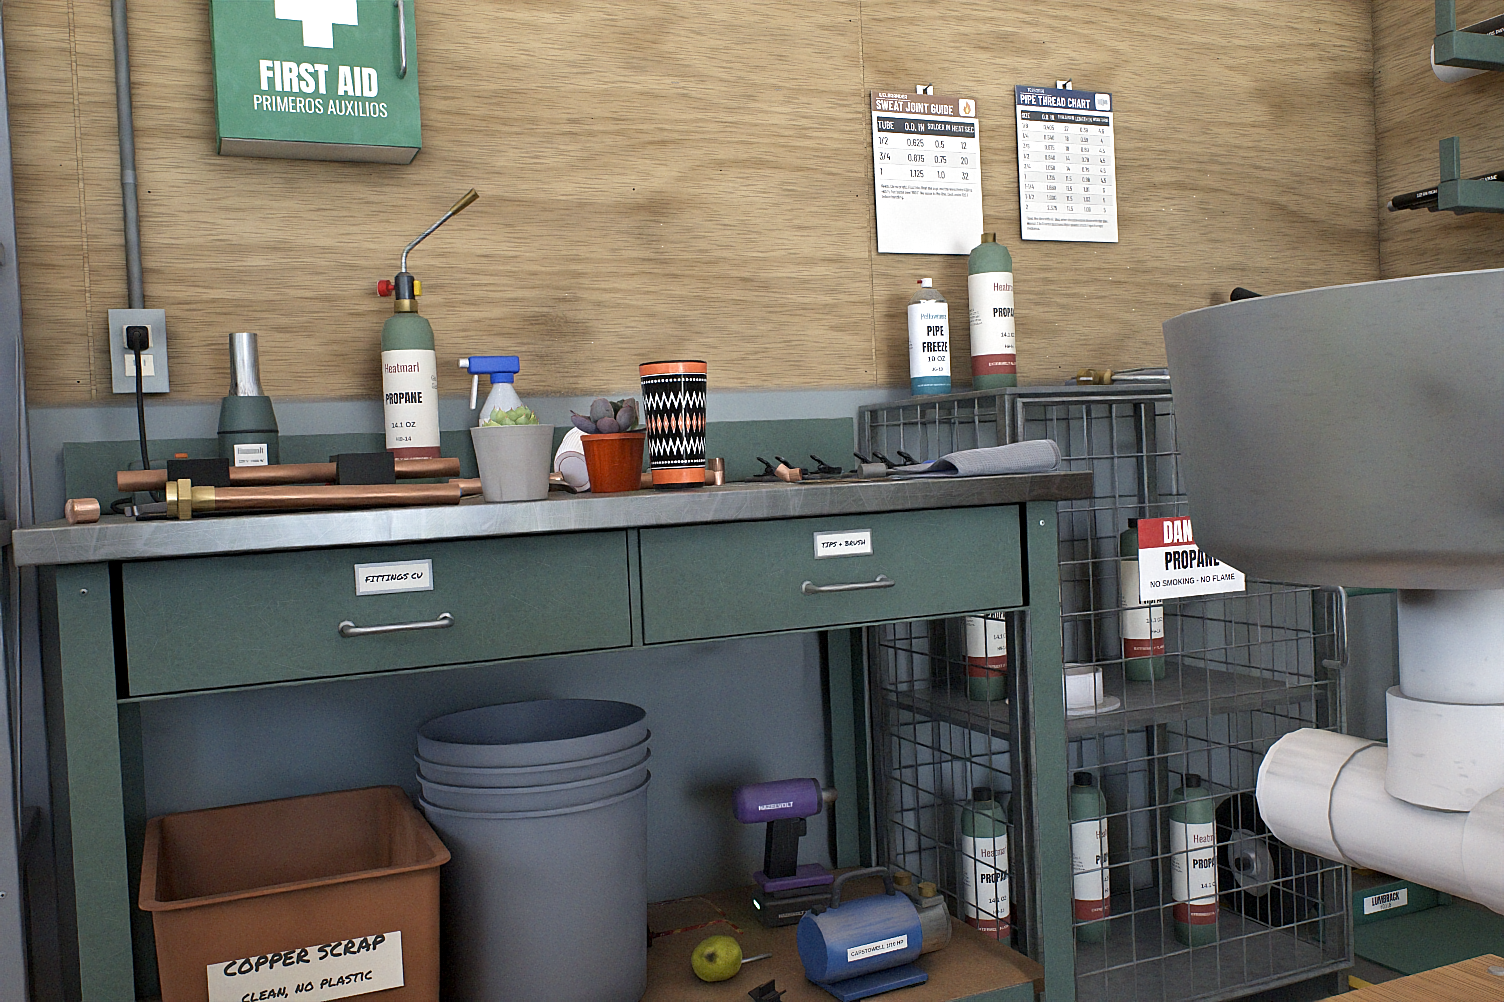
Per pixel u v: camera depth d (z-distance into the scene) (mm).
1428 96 2622
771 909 1933
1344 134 2707
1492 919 2412
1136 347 2499
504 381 1911
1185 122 2541
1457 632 528
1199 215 2557
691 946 1880
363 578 1336
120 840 1251
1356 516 472
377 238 1941
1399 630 556
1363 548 473
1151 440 2474
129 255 1795
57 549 1192
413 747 1967
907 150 2286
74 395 1784
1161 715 1978
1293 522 493
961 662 2000
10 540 1605
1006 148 2378
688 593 1479
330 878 1420
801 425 2190
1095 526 2447
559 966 1597
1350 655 2726
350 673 1335
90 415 1791
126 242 1797
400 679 1959
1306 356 478
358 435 1907
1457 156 2139
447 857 1479
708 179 2148
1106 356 2471
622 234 2091
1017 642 1865
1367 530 471
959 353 2342
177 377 1835
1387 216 2725
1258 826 2402
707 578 1488
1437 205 2398
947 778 2340
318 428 1909
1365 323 461
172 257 1831
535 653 1410
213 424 1853
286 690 1895
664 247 2119
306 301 1902
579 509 1387
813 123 2223
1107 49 2466
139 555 1219
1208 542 547
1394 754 551
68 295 1780
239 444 1733
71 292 1781
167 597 1266
